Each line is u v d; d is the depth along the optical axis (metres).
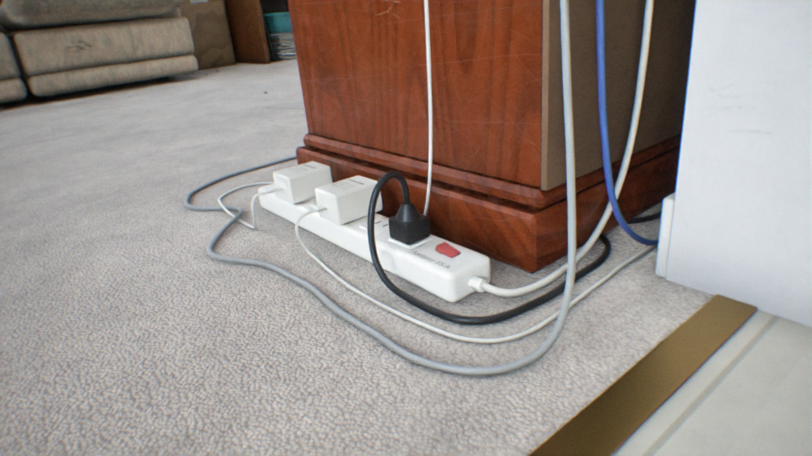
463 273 0.462
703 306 0.426
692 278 0.455
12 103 2.241
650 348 0.387
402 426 0.337
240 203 0.771
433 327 0.430
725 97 0.390
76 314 0.506
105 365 0.425
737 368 0.359
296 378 0.390
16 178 1.033
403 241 0.510
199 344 0.442
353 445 0.326
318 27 0.682
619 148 0.540
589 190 0.530
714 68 0.390
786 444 0.296
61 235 0.712
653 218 0.588
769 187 0.386
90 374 0.415
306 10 0.691
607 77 0.495
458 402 0.353
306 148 0.790
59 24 2.218
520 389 0.359
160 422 0.358
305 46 0.721
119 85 2.599
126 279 0.569
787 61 0.353
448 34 0.511
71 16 2.125
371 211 0.481
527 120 0.470
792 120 0.362
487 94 0.497
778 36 0.353
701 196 0.427
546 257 0.506
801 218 0.376
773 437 0.302
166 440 0.342
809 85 0.348
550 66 0.438
